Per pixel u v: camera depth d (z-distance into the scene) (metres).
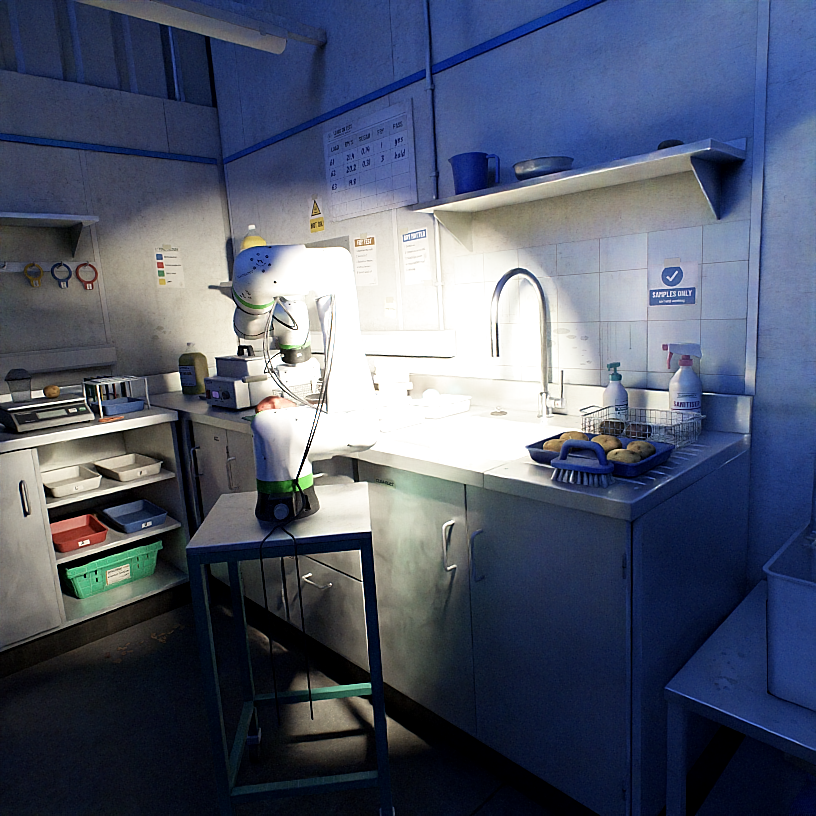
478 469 1.430
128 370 3.091
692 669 1.277
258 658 2.298
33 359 2.764
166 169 3.139
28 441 2.201
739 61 1.498
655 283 1.734
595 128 1.789
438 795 1.613
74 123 2.836
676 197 1.657
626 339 1.825
